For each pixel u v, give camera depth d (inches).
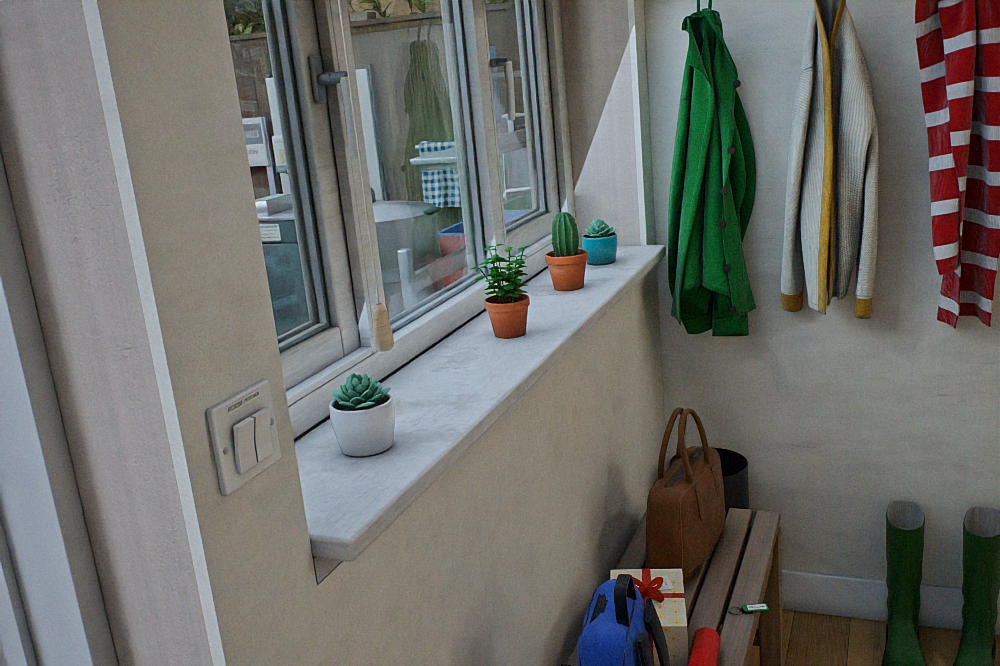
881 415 96.29
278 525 39.10
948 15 80.72
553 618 71.33
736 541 85.18
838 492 100.14
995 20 79.81
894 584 94.33
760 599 76.78
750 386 100.34
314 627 41.67
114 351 33.68
